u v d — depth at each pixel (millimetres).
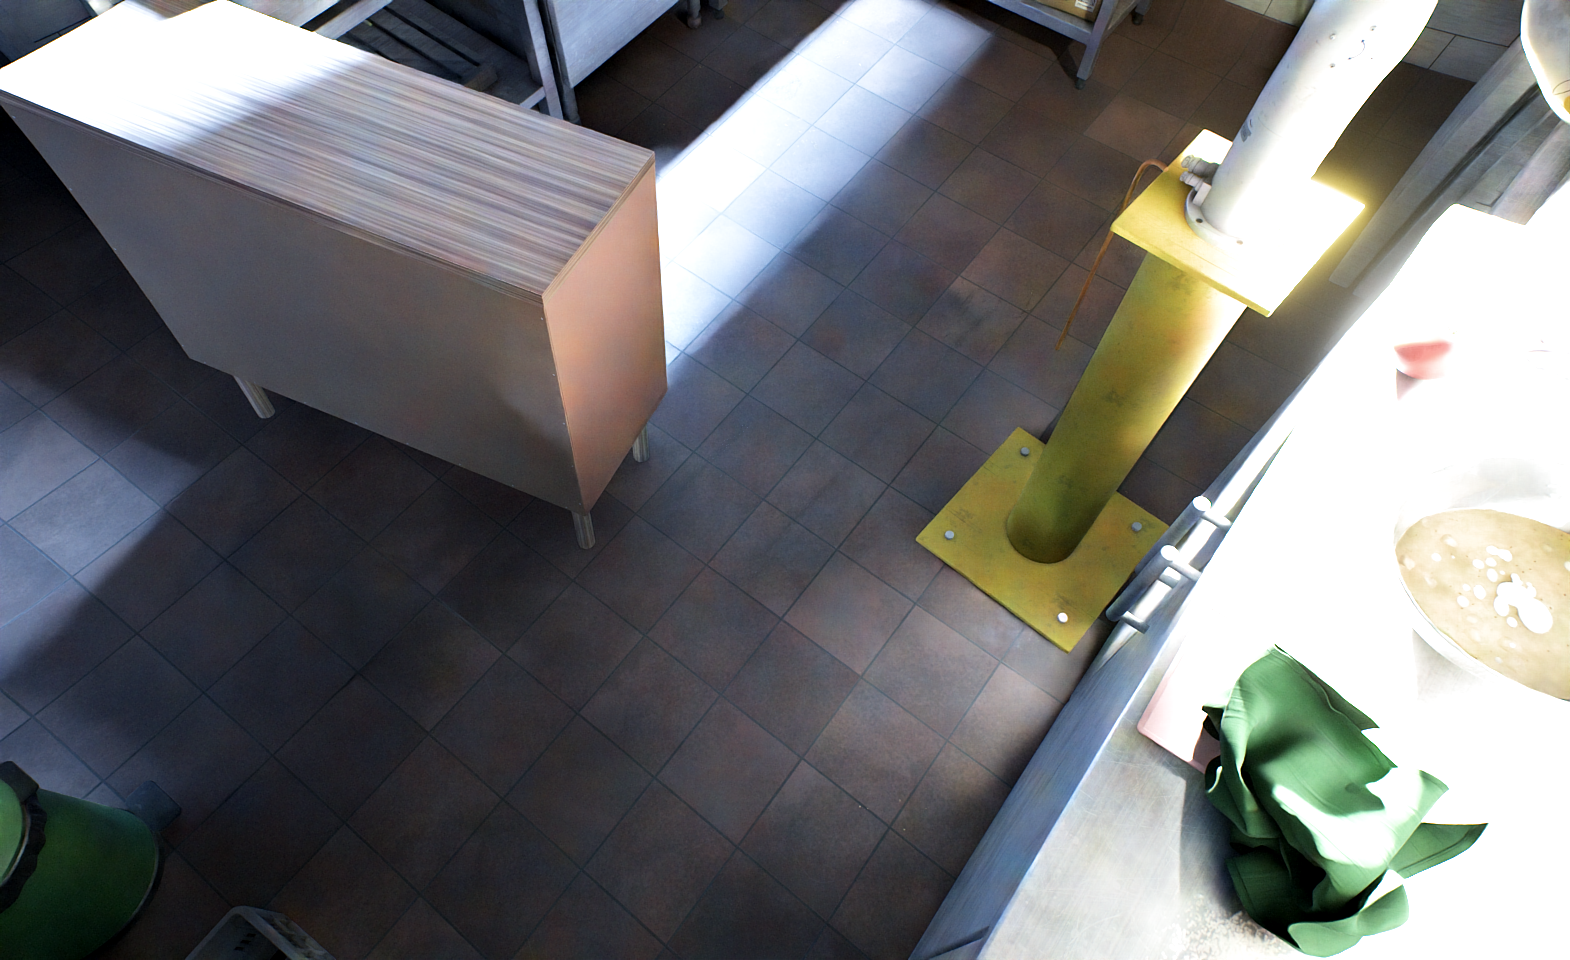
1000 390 2264
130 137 1499
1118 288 2404
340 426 2221
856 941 1713
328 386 1861
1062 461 1738
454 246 1409
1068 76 2760
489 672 1944
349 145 1519
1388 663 1018
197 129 1519
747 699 1915
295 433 2212
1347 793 904
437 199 1462
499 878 1764
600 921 1729
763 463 2173
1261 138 1132
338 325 1666
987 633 1979
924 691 1922
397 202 1454
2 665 1963
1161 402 1511
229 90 1575
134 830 1738
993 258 2453
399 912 1740
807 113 2703
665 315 2374
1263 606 1047
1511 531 1035
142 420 2228
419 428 1842
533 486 1835
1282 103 1092
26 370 2290
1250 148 1150
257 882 1767
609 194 1487
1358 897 840
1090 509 1826
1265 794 885
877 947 1709
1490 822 949
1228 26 2739
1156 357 1420
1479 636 981
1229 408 2236
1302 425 1156
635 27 2563
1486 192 1853
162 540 2087
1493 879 927
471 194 1472
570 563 2056
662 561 2058
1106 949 891
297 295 1645
